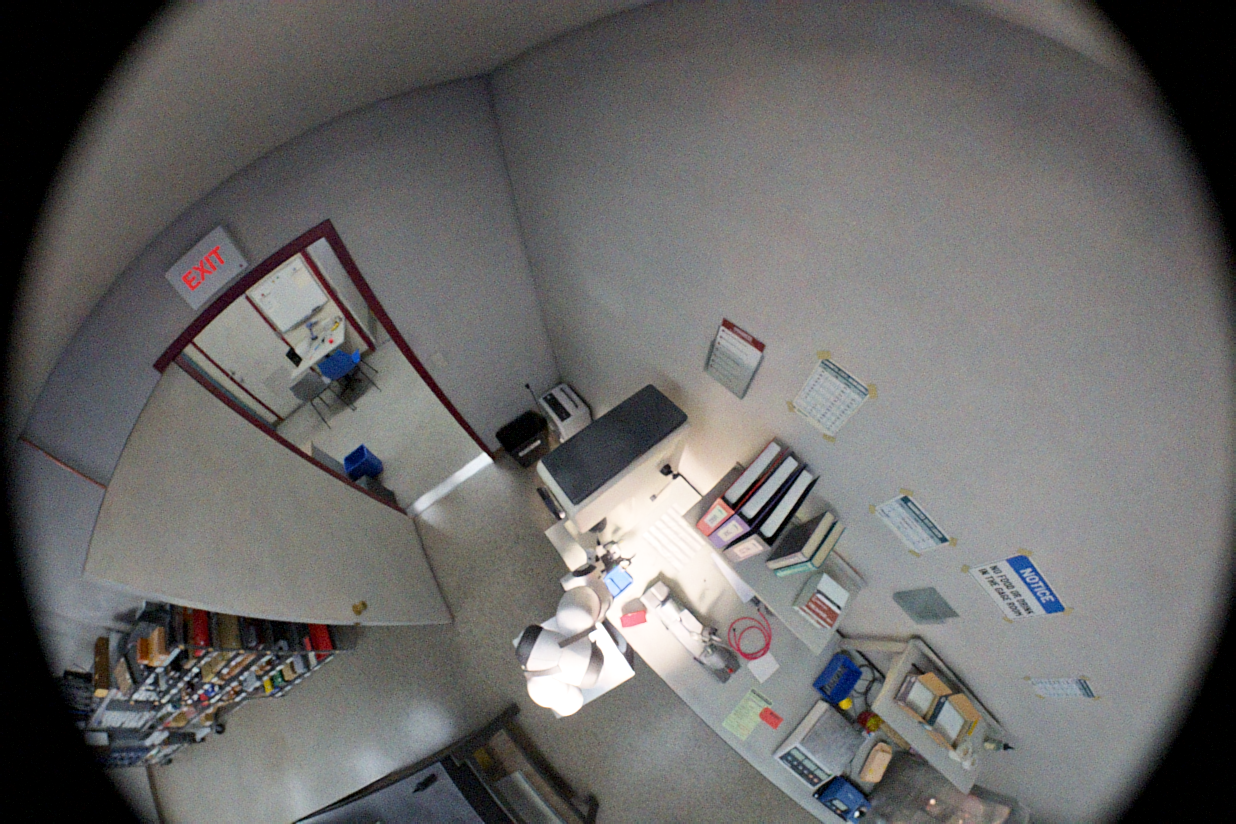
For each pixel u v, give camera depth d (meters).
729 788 1.096
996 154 0.126
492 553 2.062
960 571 0.440
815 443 0.704
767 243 0.506
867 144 0.253
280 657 0.943
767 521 0.638
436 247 1.130
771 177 0.407
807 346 0.576
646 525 1.371
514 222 1.312
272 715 0.913
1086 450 0.155
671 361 1.042
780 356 0.653
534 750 1.274
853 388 0.531
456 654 1.615
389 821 0.412
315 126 0.428
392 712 1.277
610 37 0.363
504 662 1.619
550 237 1.178
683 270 0.736
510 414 2.306
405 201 0.886
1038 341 0.192
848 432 0.598
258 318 1.937
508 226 1.307
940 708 0.428
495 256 1.380
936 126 0.164
